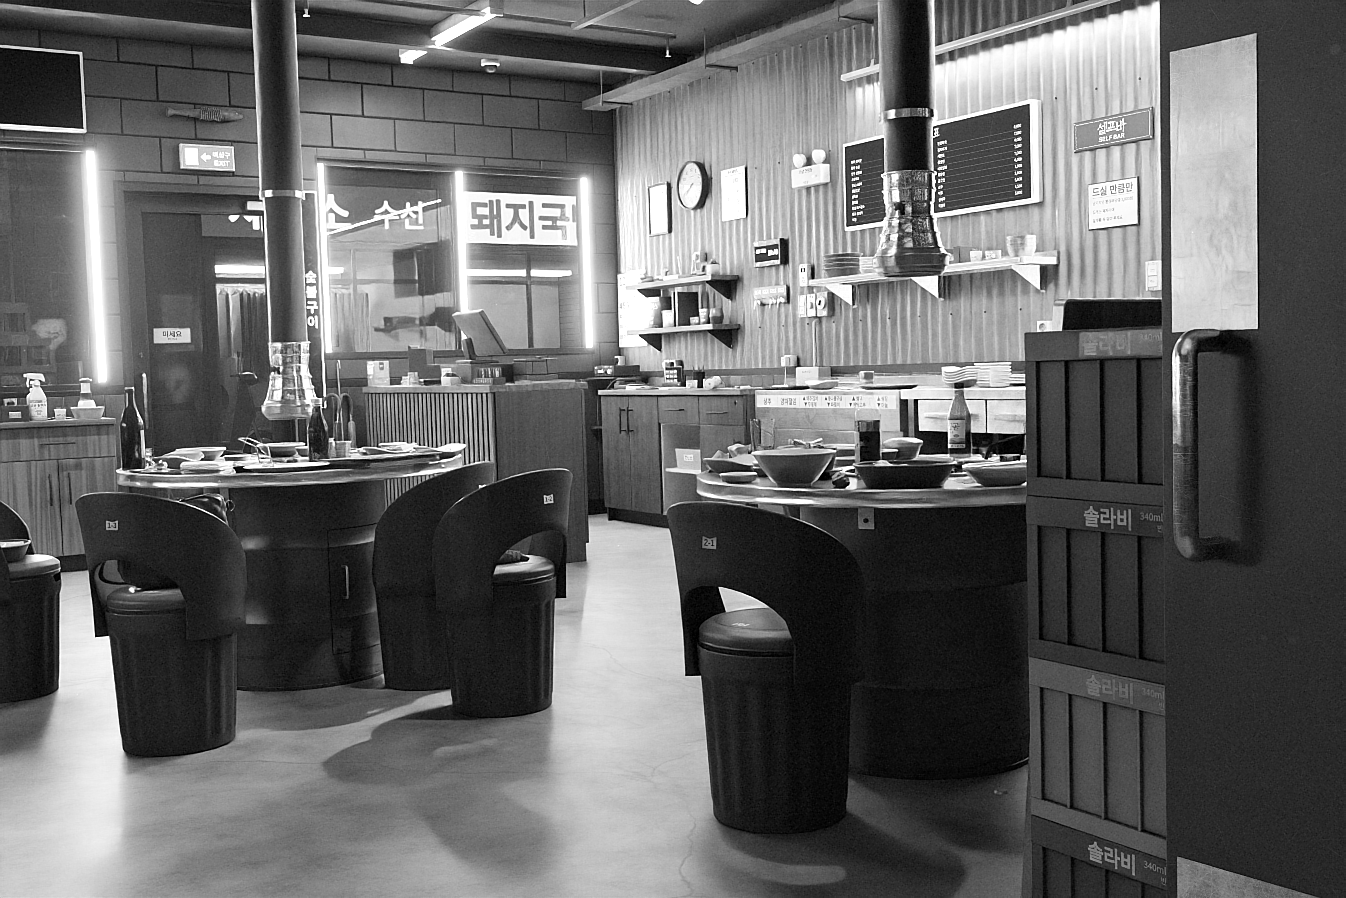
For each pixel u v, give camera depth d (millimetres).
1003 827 2919
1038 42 6279
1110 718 2056
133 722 3669
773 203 7989
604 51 8333
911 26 3381
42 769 3578
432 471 4418
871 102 7248
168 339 8081
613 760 3506
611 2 7330
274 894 2661
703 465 8064
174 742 3663
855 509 3291
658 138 8982
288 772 3484
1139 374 1976
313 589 4402
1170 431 1528
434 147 8788
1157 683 1974
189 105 7982
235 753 3677
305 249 8347
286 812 3163
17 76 7424
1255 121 1427
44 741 3859
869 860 2749
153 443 8048
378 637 4585
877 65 7035
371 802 3219
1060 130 6188
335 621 4436
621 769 3425
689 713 3960
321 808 3185
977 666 3267
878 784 3242
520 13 7500
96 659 4991
